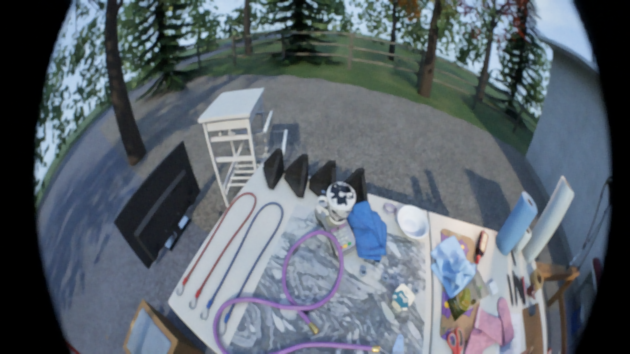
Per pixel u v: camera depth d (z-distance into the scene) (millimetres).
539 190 2180
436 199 1933
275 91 4106
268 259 614
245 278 555
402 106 3925
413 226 734
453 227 725
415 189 2036
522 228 475
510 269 521
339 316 494
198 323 416
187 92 4657
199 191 1723
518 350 247
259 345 414
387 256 639
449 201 1915
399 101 4152
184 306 439
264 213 752
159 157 2260
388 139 2786
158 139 2663
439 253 629
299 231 703
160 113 3637
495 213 1767
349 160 2345
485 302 456
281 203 795
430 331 439
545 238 399
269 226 710
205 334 399
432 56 4177
